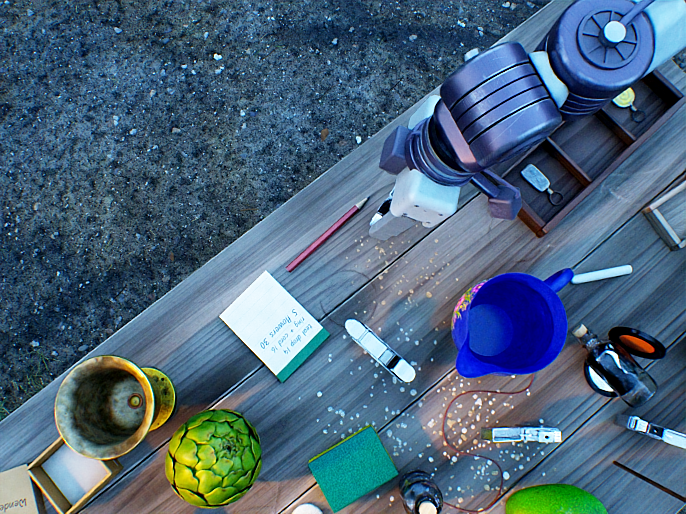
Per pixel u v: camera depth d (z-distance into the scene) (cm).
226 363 63.3
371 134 149.0
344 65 153.0
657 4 38.4
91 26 156.9
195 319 64.3
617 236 65.3
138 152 149.1
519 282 54.9
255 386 62.7
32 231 145.4
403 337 63.5
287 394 62.5
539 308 58.6
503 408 61.8
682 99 65.6
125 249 144.0
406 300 64.3
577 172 65.1
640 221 65.7
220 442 52.3
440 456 60.9
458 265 65.0
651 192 66.3
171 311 64.5
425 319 63.9
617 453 60.6
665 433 57.7
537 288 53.9
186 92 152.3
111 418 58.4
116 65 154.3
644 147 67.4
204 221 145.1
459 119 41.5
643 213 65.6
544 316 58.0
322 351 63.3
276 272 65.2
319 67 153.1
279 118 150.3
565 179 66.3
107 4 158.2
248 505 60.2
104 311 141.0
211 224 144.9
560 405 61.7
